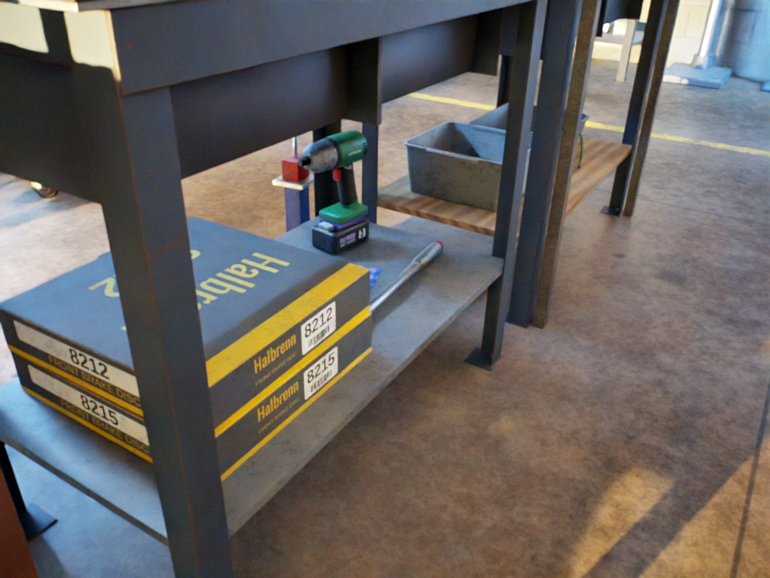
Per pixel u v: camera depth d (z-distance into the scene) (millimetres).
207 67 571
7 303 970
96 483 878
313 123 881
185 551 779
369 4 744
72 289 1010
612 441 1354
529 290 1668
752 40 4447
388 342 1180
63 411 994
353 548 1113
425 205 1788
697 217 2380
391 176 2677
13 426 970
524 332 1699
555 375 1543
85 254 2022
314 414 1008
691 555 1115
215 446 738
